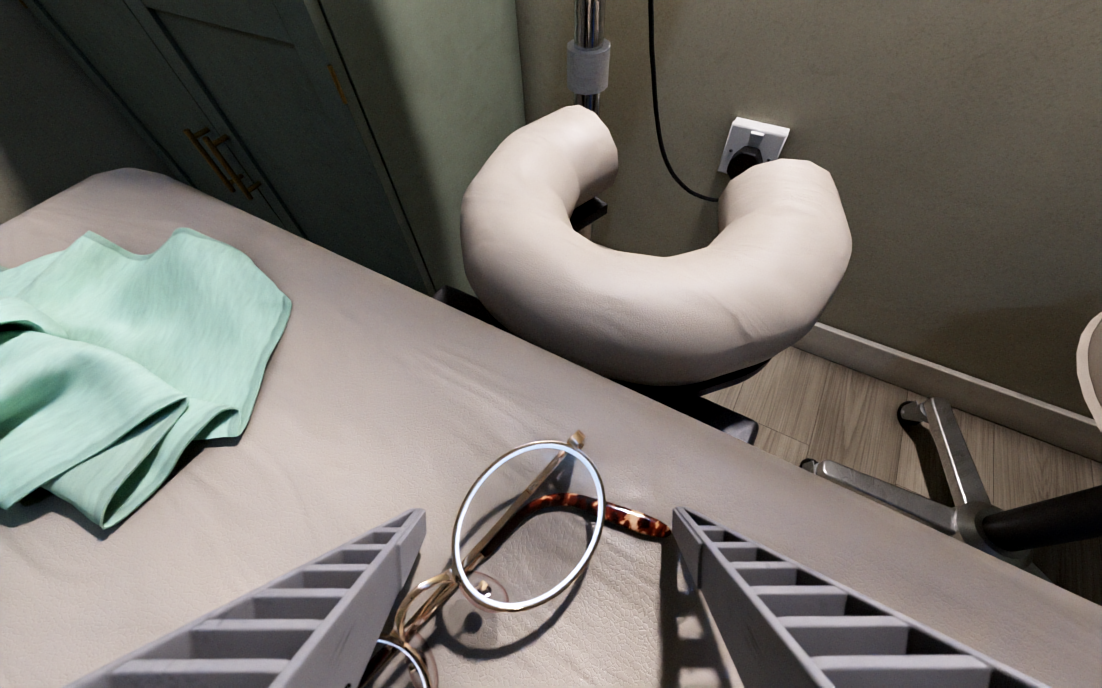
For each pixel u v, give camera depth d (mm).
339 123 578
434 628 133
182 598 141
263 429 174
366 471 162
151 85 801
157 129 951
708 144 745
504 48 753
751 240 242
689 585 136
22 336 174
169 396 167
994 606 131
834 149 653
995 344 750
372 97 565
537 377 184
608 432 166
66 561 149
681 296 218
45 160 928
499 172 286
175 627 136
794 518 146
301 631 80
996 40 490
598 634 130
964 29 496
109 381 166
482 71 727
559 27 726
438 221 783
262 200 926
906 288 756
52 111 909
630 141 817
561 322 227
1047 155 539
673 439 166
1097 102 486
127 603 141
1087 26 450
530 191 275
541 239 245
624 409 175
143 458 157
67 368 163
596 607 134
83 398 167
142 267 225
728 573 99
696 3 606
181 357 194
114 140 1010
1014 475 797
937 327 781
